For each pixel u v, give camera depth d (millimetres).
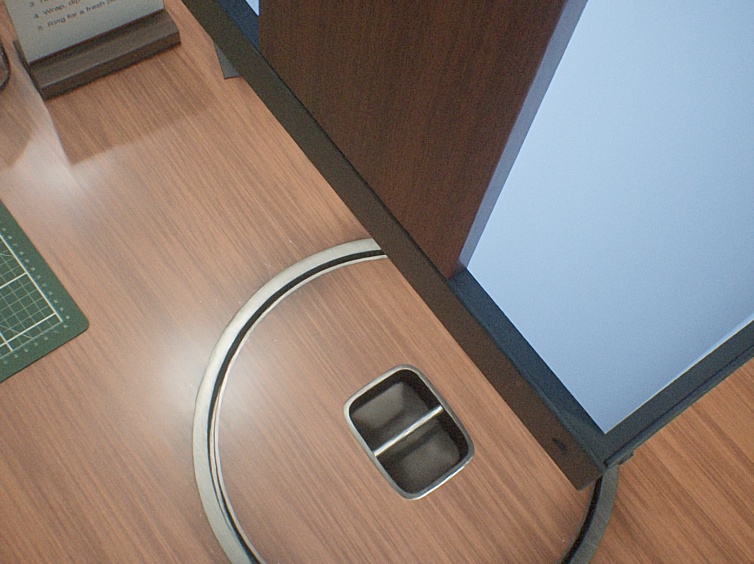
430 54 271
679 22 203
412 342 1047
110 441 981
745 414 1053
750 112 201
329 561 961
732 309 241
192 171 1091
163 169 1088
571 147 257
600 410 328
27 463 966
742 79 198
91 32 1101
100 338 1016
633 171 242
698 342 260
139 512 960
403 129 310
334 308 1052
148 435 986
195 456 982
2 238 1040
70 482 964
